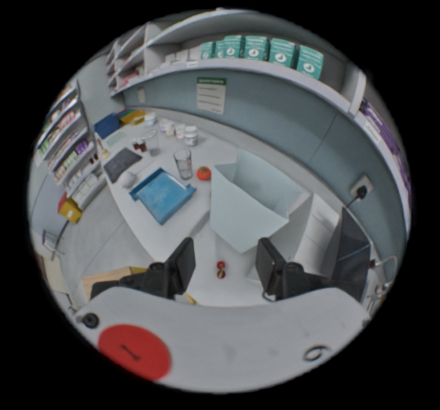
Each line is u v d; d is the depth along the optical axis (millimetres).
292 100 286
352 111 74
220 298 265
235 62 150
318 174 415
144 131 689
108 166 483
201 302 255
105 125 602
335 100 91
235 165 179
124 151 547
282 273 55
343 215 121
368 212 257
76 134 548
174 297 56
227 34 125
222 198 198
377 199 189
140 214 374
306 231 173
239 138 558
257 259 94
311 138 342
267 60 132
